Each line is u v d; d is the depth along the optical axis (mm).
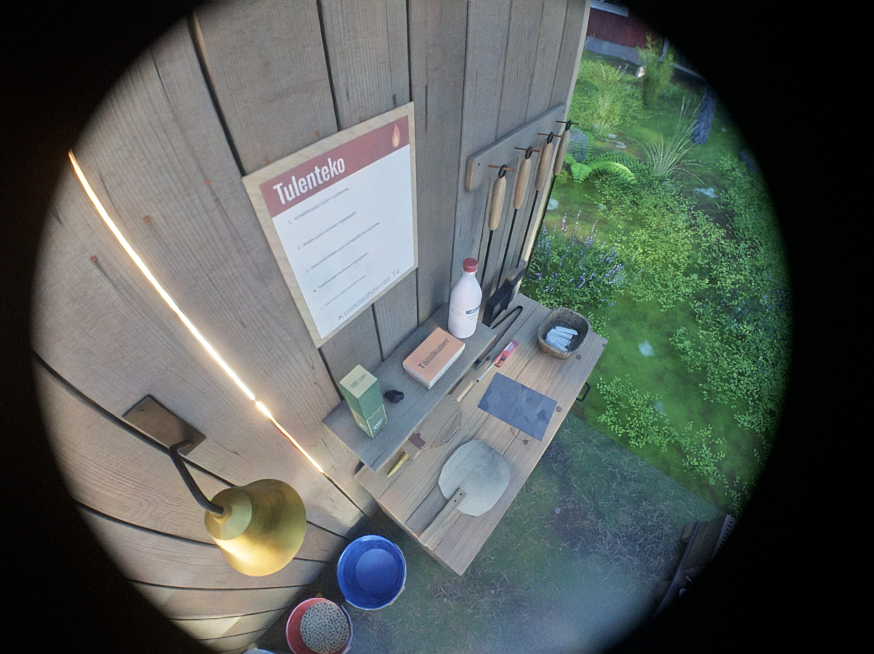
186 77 246
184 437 440
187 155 283
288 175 373
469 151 644
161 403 391
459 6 424
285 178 372
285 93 322
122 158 241
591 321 2268
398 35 382
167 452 437
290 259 439
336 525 1234
